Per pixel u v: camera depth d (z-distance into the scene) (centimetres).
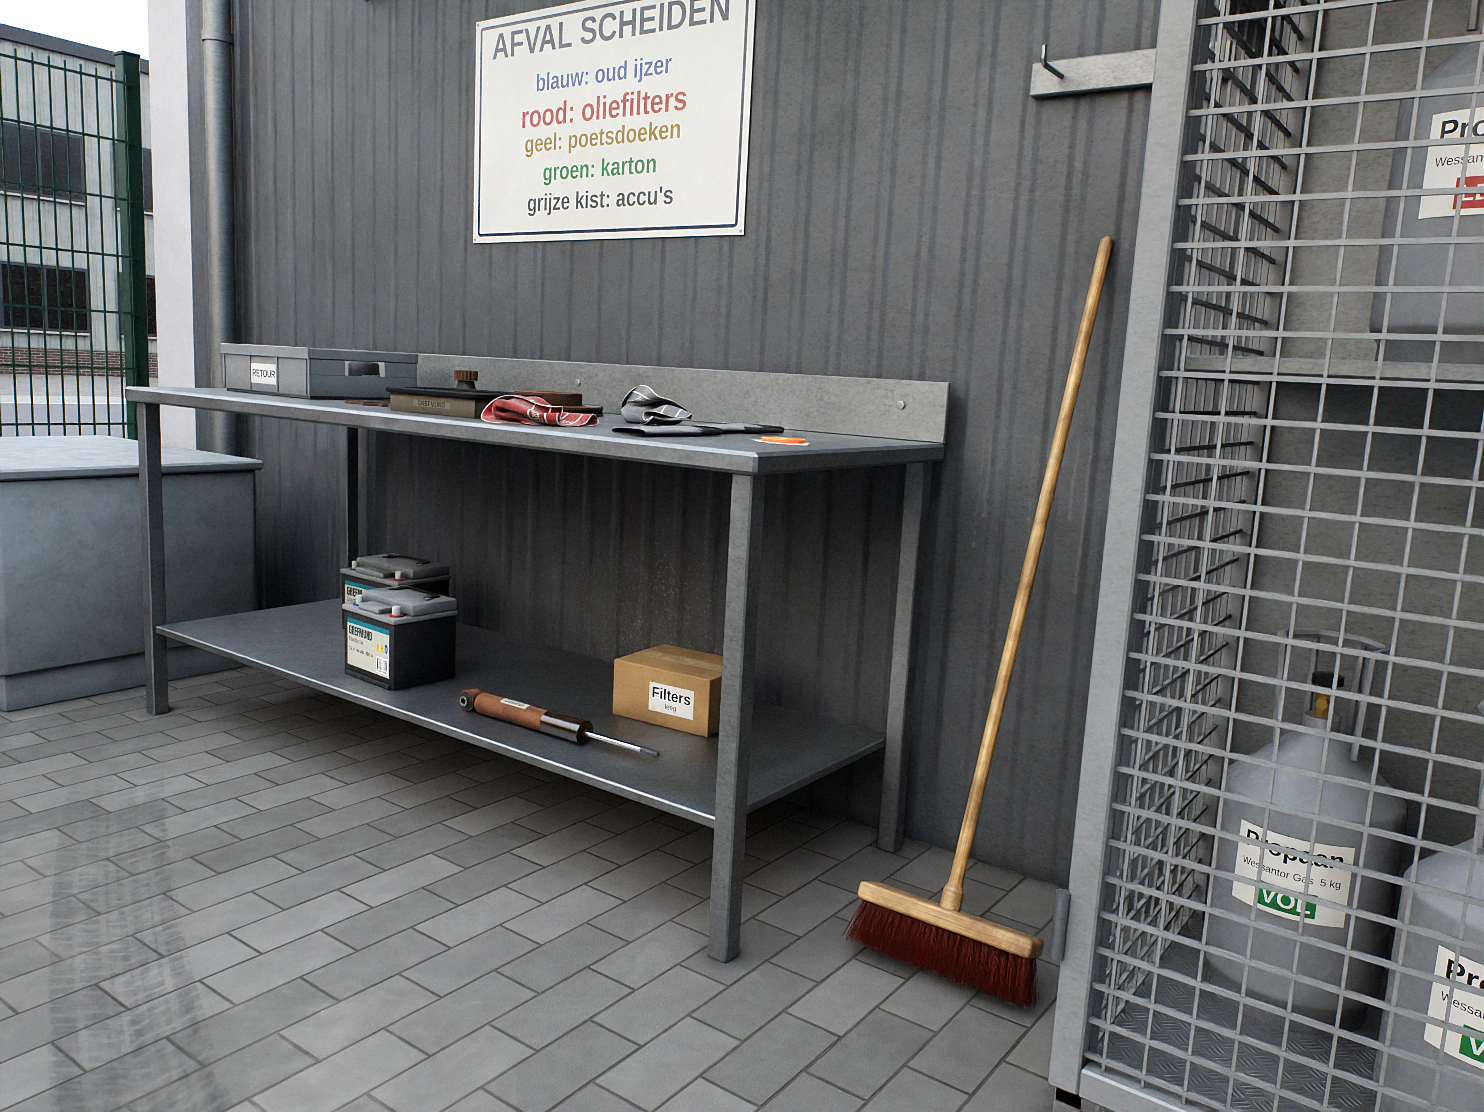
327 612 313.9
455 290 307.3
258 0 347.4
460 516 315.3
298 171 343.9
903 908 185.8
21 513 284.0
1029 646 219.7
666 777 202.0
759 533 176.4
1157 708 158.9
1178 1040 160.1
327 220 337.8
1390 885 161.0
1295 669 186.3
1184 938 135.7
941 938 183.2
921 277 225.6
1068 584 213.9
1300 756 164.2
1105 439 207.1
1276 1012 130.1
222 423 367.1
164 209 391.5
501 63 288.0
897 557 235.0
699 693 224.6
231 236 360.3
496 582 309.1
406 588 261.7
